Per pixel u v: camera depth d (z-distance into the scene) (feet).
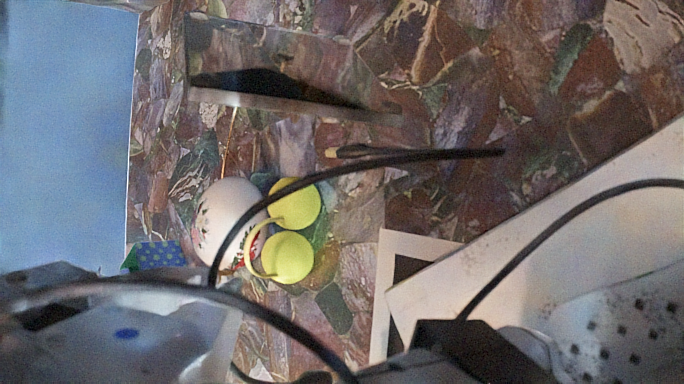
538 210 0.671
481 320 0.553
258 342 1.155
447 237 0.825
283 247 0.969
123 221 1.609
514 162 0.747
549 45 0.706
